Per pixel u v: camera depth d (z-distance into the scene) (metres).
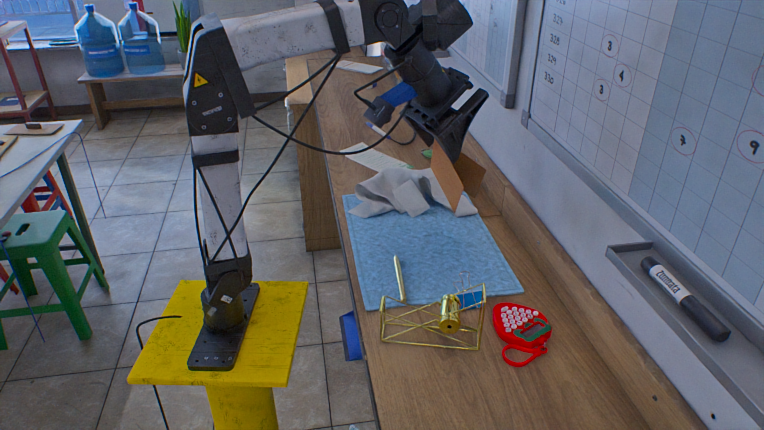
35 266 2.407
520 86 1.038
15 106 3.937
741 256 0.526
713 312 0.558
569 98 0.826
